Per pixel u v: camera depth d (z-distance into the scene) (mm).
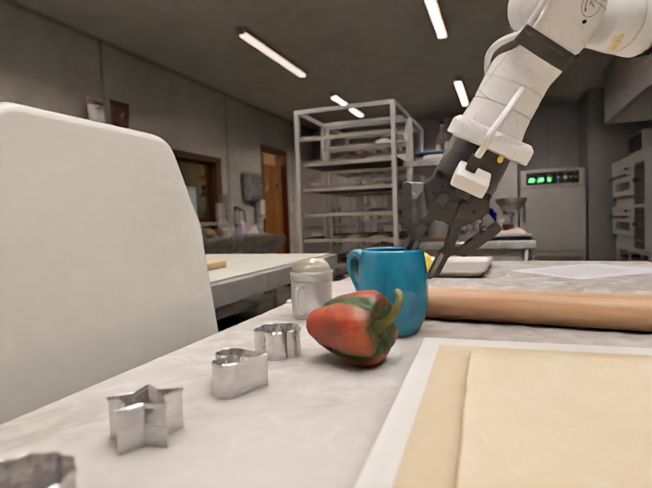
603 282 961
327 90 5499
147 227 646
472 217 571
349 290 965
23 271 478
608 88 5004
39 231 495
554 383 357
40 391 494
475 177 488
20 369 474
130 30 3614
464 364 430
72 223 533
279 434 329
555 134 6718
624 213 4707
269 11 3368
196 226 749
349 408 370
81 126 547
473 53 4399
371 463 263
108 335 580
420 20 3613
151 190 654
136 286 625
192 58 4276
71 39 3520
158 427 316
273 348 501
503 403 323
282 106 6199
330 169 3115
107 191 581
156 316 660
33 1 3100
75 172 538
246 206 5896
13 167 470
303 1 3231
